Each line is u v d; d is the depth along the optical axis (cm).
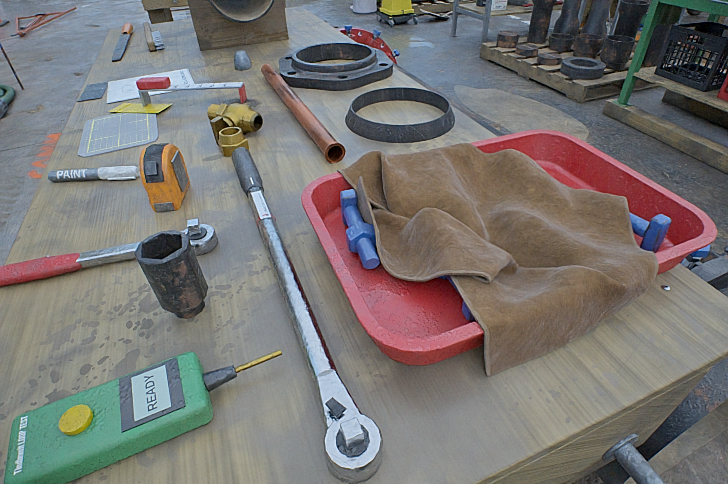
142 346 37.6
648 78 237.2
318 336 35.2
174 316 40.4
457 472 28.7
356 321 39.4
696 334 37.0
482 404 32.6
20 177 223.9
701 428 89.4
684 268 43.7
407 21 489.7
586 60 299.2
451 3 520.1
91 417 29.1
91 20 567.3
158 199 53.3
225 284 43.6
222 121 67.4
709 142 217.4
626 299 35.7
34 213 54.9
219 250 47.9
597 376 34.1
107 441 28.1
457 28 457.9
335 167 62.2
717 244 166.4
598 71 283.4
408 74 165.5
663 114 268.2
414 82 90.3
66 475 27.5
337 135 70.6
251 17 103.4
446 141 68.0
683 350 35.8
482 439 30.4
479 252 38.9
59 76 366.8
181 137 71.8
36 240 50.3
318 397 33.4
